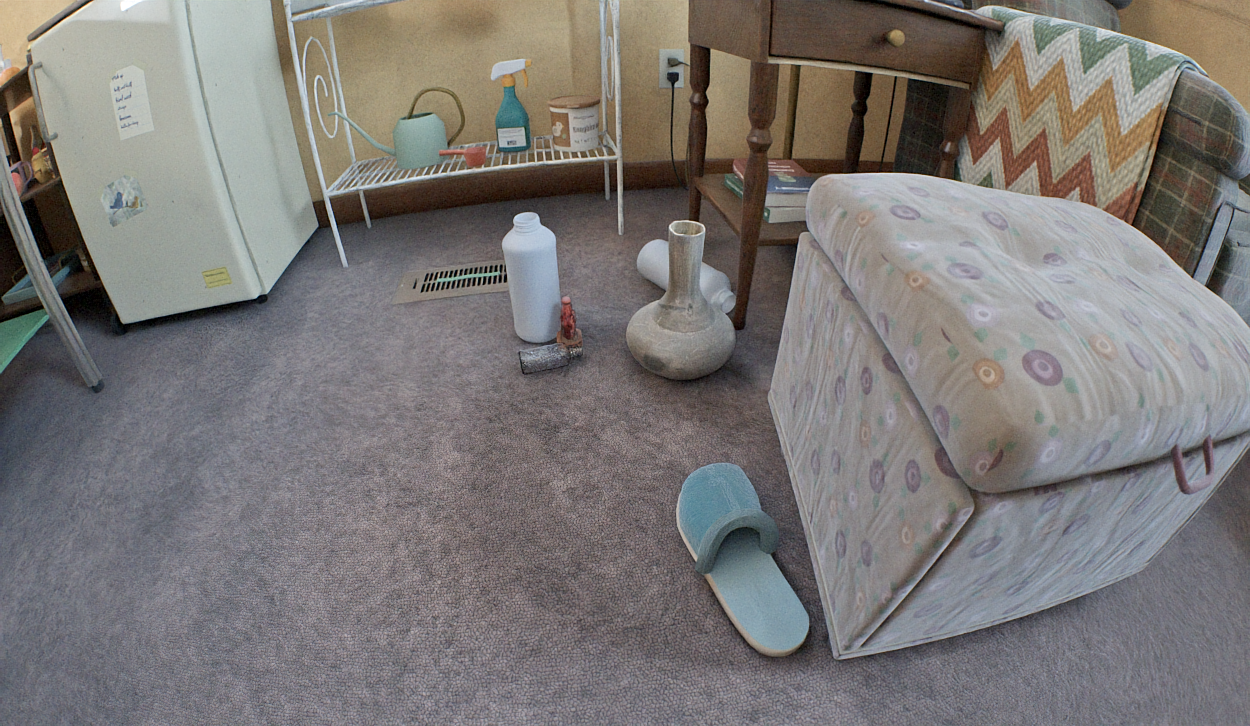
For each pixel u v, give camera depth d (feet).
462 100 4.172
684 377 2.531
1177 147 1.220
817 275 1.573
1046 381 0.708
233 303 3.514
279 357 2.921
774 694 1.418
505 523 2.009
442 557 1.872
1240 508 1.480
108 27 1.779
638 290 3.406
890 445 1.094
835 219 1.385
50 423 2.334
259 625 1.546
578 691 1.462
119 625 1.378
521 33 3.893
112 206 2.503
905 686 1.365
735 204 3.069
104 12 1.703
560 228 4.226
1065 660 1.270
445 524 1.998
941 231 1.140
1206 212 1.149
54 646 1.162
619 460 2.271
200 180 2.619
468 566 1.845
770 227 2.798
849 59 2.069
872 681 1.404
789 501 2.055
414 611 1.678
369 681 1.439
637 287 3.436
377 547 1.892
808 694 1.403
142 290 2.948
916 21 1.953
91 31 1.735
